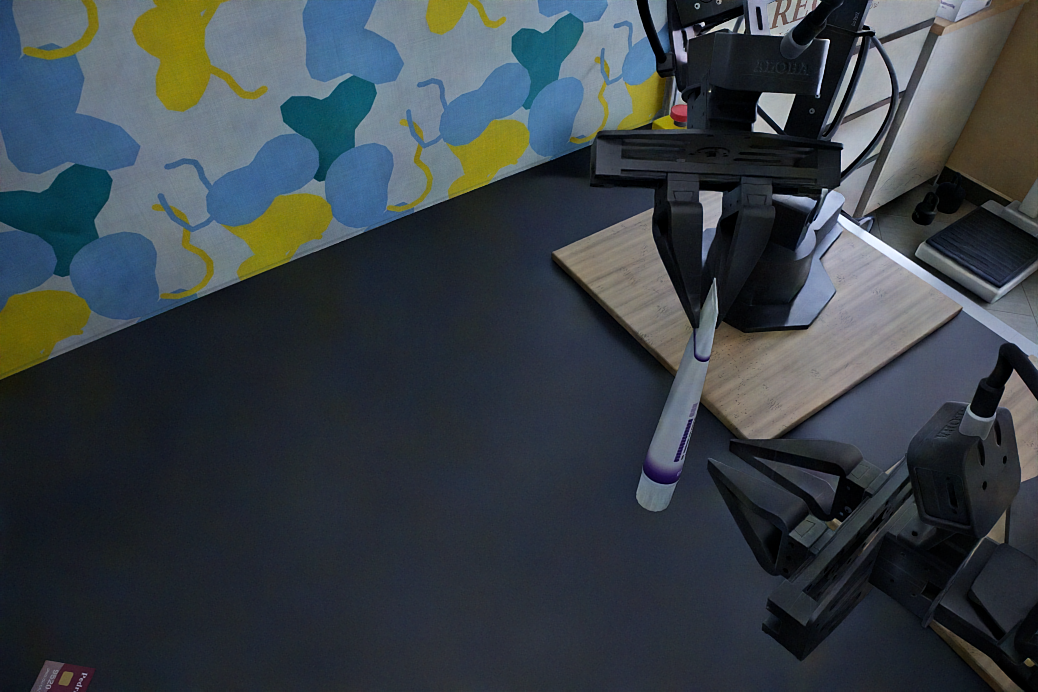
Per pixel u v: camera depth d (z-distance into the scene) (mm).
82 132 709
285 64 788
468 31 895
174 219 833
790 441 405
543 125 1078
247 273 946
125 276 844
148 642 612
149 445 762
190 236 861
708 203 1027
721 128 373
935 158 2359
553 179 1099
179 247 862
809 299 870
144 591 645
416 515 699
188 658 602
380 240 1002
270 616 629
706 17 406
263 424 779
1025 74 2103
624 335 864
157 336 878
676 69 422
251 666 598
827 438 753
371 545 677
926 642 599
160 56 705
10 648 606
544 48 982
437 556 668
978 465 266
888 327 847
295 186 901
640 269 928
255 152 838
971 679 576
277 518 698
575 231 1007
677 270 401
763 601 631
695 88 396
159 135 758
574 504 704
